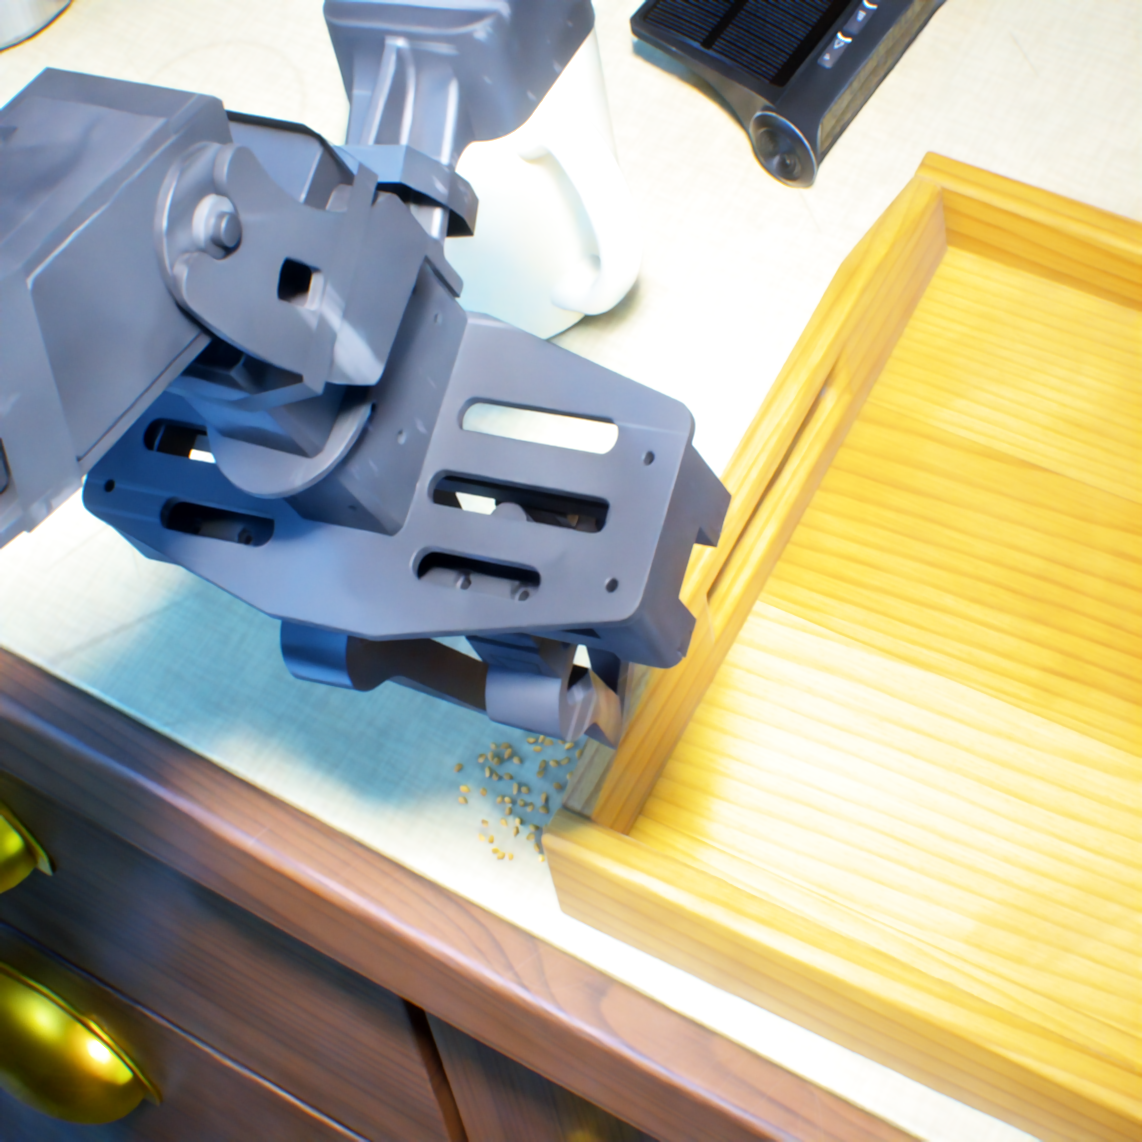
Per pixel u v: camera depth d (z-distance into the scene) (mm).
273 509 665
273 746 894
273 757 892
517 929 843
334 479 629
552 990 829
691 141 1001
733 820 839
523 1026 841
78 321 539
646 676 830
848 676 858
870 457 901
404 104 650
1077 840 814
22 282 525
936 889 814
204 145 558
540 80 656
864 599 872
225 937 1001
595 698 681
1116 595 856
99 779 909
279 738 895
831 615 871
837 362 892
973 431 899
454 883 856
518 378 648
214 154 560
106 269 543
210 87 1060
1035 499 881
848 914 815
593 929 838
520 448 641
